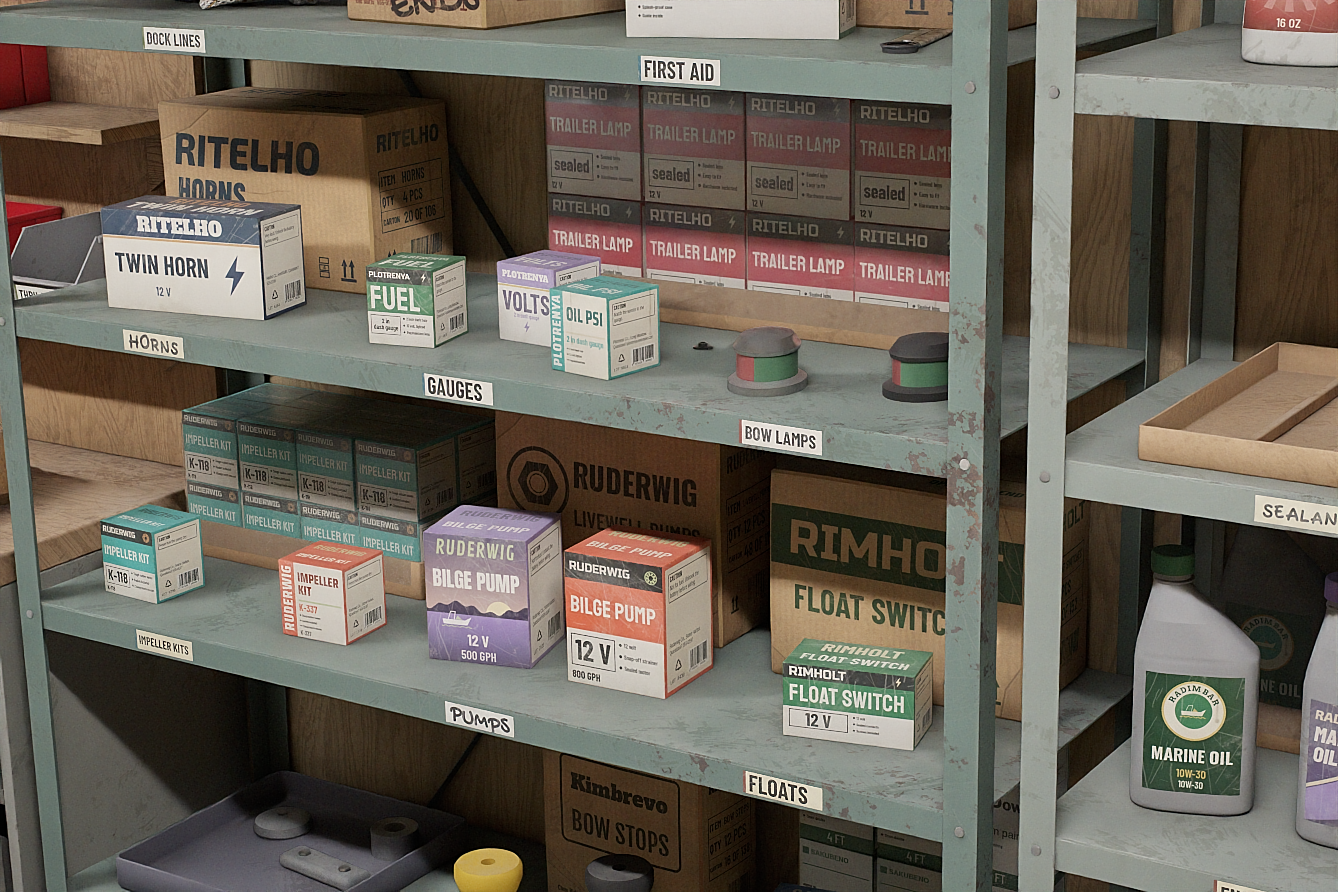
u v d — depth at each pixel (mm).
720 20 2238
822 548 2454
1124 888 2569
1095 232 2419
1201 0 2263
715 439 2234
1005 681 2386
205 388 3104
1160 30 2297
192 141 2799
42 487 3086
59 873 2881
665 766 2356
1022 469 2456
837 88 2080
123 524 2779
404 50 2319
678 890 2723
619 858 2661
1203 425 2133
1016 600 2357
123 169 3090
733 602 2607
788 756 2321
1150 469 2017
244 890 2874
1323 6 1951
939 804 2210
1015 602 2358
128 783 3053
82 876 2927
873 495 2411
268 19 2480
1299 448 1965
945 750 2178
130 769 3053
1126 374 2424
